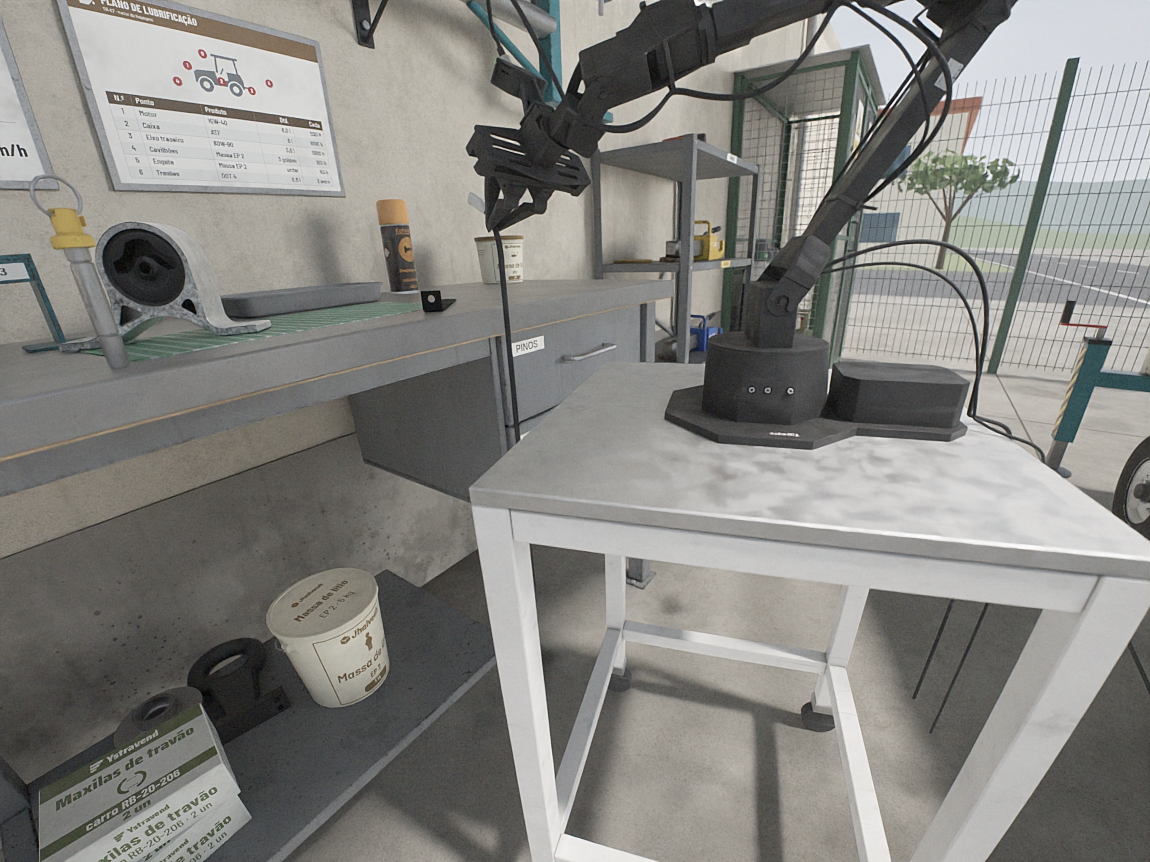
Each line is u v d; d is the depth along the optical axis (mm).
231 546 983
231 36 790
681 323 1735
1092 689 300
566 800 671
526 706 480
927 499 336
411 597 1159
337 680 832
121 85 690
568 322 879
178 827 593
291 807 696
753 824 802
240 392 423
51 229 670
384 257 1147
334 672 821
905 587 313
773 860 747
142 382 361
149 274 486
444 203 1253
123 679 856
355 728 826
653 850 773
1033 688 321
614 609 969
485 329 659
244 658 981
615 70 399
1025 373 3508
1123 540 276
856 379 449
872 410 453
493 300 775
